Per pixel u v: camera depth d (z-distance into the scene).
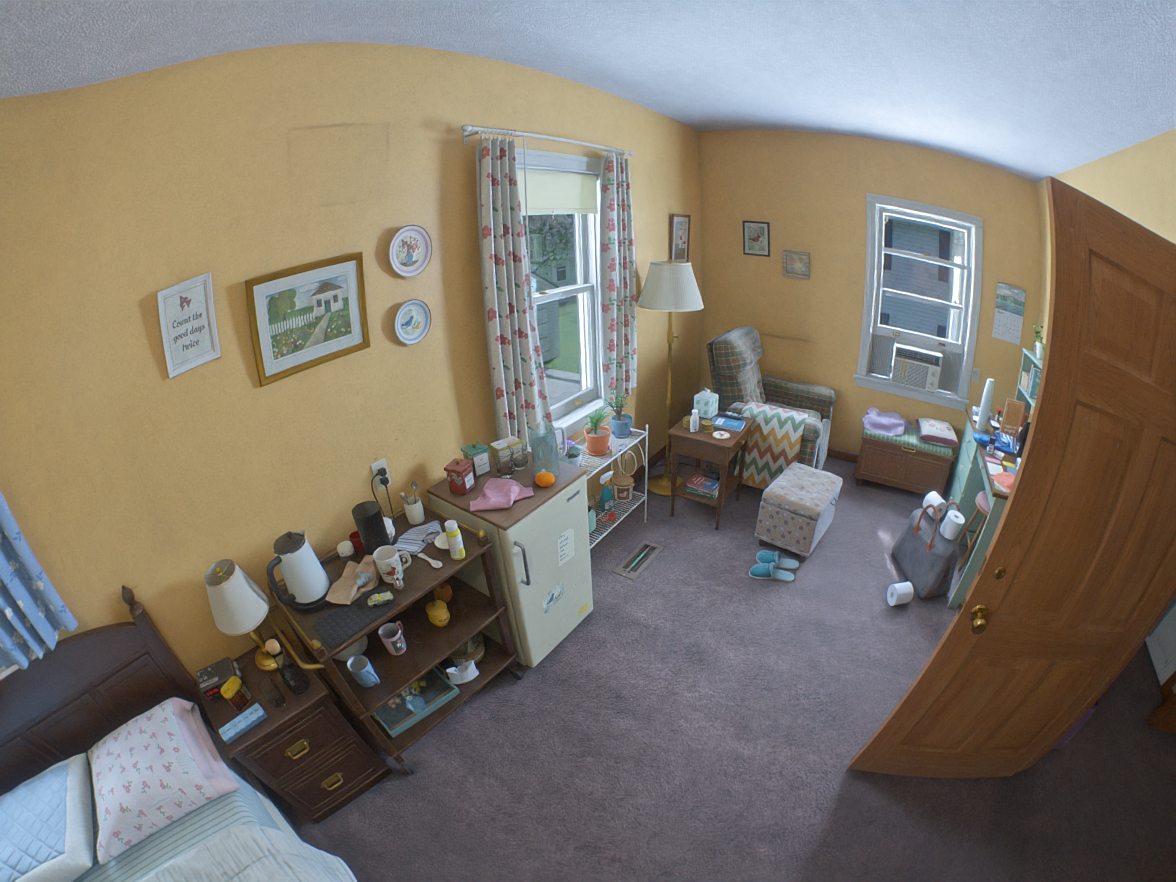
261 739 0.833
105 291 0.592
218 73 0.625
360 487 1.587
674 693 1.771
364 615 1.203
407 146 1.387
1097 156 0.646
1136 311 0.351
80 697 0.366
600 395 2.906
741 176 3.213
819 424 2.775
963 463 2.432
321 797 1.011
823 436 3.039
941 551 1.935
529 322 2.087
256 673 1.056
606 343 2.608
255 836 0.463
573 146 2.120
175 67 0.454
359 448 1.558
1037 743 0.677
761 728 1.539
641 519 3.002
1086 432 0.546
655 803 1.271
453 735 1.553
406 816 1.137
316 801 0.986
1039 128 0.869
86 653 0.461
